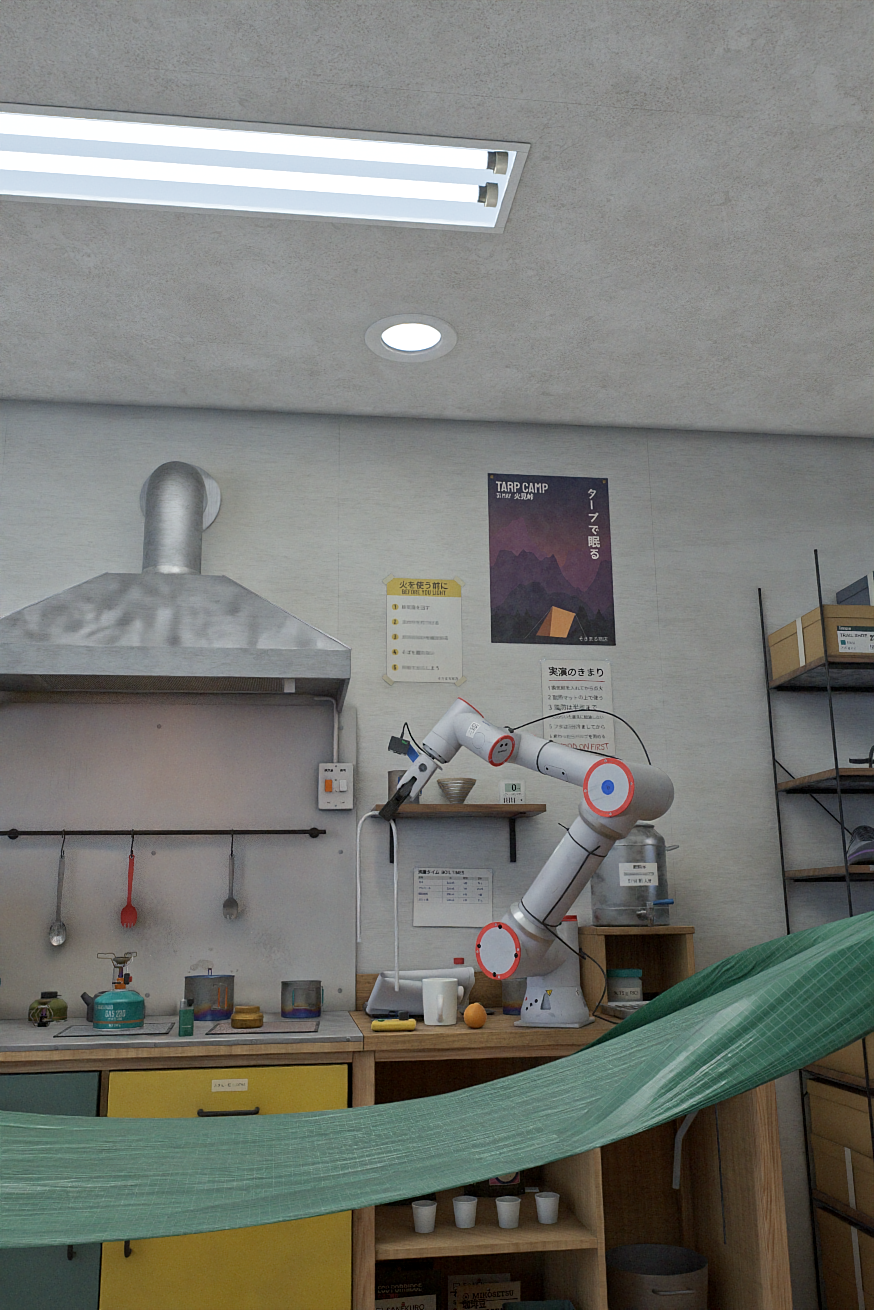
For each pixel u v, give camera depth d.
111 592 2.643
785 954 1.178
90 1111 2.137
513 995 2.620
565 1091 0.928
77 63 1.859
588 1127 0.788
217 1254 2.109
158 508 2.828
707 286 2.550
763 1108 2.320
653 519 3.229
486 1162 0.772
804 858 3.053
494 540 3.147
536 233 2.342
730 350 2.843
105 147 2.185
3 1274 2.055
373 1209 2.178
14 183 2.184
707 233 2.350
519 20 1.782
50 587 2.954
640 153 2.099
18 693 2.880
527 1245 2.214
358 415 3.183
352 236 2.343
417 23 1.785
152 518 2.830
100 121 2.087
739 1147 2.471
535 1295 2.683
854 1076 2.628
